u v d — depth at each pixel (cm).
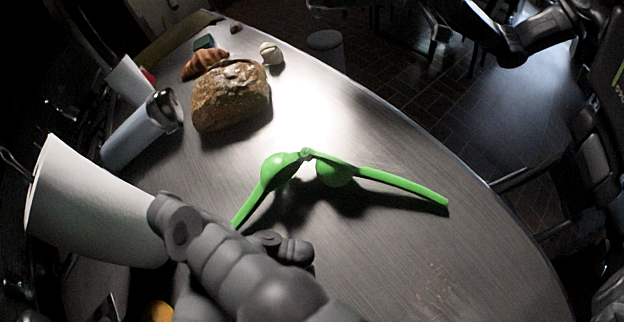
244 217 26.5
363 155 29.9
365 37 191.4
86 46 110.2
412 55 167.8
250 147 34.5
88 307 26.2
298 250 9.1
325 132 32.9
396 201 26.2
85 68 122.8
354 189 28.0
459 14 25.0
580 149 22.4
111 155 34.5
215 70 32.2
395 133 30.5
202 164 35.3
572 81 118.7
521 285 17.0
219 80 31.8
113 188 19.4
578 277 38.7
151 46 80.6
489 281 18.9
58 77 97.0
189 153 37.2
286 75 41.2
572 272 46.0
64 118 51.0
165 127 37.6
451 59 158.6
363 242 24.8
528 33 23.7
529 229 87.5
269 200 29.7
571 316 9.2
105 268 30.0
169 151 39.0
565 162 34.7
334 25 212.9
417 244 23.3
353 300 22.1
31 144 94.0
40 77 66.1
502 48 30.2
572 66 128.3
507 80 137.6
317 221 27.1
